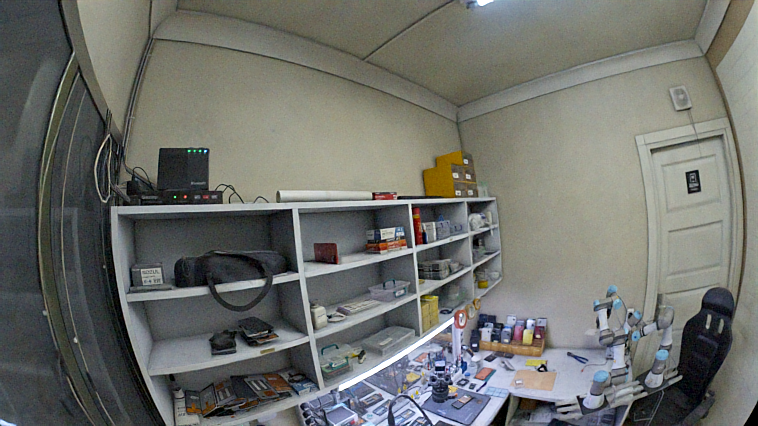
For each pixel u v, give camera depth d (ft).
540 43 3.472
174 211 1.669
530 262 5.392
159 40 2.072
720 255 1.427
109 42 0.905
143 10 1.354
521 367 4.326
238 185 2.801
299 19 2.921
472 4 2.557
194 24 2.300
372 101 4.613
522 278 5.526
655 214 2.973
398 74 4.797
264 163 3.069
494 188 6.177
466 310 4.316
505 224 5.947
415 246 3.772
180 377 1.821
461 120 6.800
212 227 2.502
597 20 2.394
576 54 3.557
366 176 4.237
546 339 4.814
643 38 2.248
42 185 0.440
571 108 4.469
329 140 3.822
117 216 1.308
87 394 0.388
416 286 3.532
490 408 3.309
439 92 5.688
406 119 5.253
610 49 3.033
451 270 4.318
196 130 2.483
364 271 3.897
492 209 6.163
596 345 3.740
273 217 2.869
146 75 2.001
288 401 2.004
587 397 2.288
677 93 2.163
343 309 3.006
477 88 5.485
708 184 1.843
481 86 5.377
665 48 2.068
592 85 3.958
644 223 3.214
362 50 3.897
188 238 2.289
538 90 5.010
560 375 3.473
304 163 3.476
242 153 2.877
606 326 2.710
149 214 1.592
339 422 2.559
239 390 1.883
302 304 2.366
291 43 3.332
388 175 4.605
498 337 5.364
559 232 4.857
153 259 1.968
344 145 4.010
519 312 5.497
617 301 2.808
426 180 5.193
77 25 0.413
